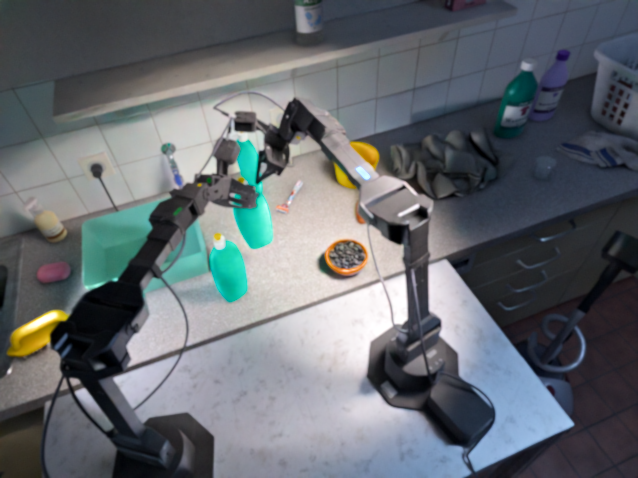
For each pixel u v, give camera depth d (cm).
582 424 178.8
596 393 186.8
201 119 137.1
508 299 174.6
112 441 78.6
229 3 117.5
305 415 94.8
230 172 155.0
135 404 98.6
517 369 98.9
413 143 150.6
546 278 165.8
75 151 129.8
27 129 120.7
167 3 112.2
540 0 151.8
